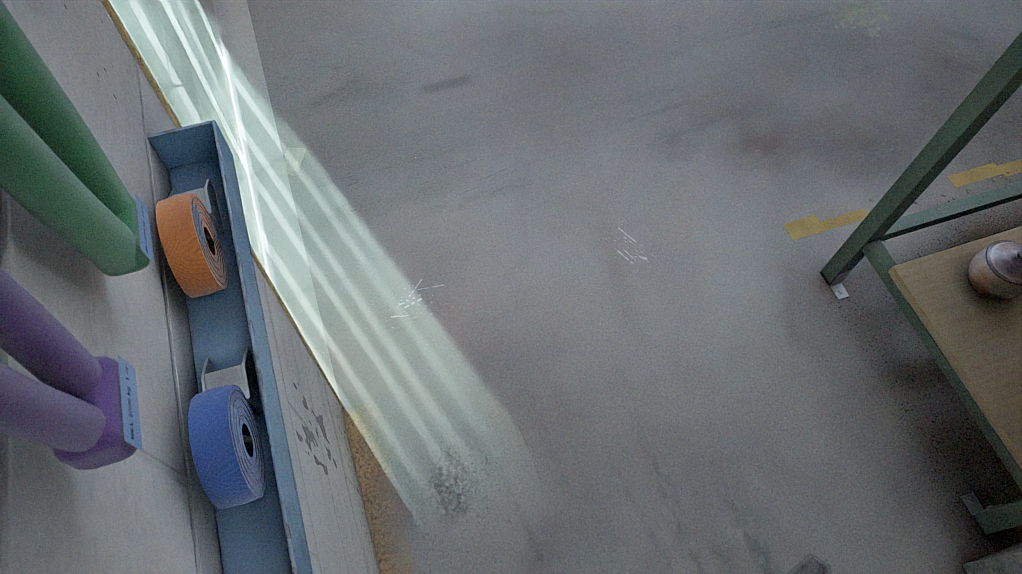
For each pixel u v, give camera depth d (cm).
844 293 168.0
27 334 25.5
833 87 199.9
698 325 163.6
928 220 154.9
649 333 162.4
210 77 197.1
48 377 27.5
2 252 31.7
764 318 164.8
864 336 163.1
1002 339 139.1
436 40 205.6
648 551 139.8
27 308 25.2
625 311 164.9
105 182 38.2
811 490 146.1
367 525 138.1
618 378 157.0
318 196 178.7
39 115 33.7
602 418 152.5
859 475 147.8
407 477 145.7
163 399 46.6
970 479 147.8
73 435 26.7
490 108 193.7
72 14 50.4
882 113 195.7
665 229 176.0
